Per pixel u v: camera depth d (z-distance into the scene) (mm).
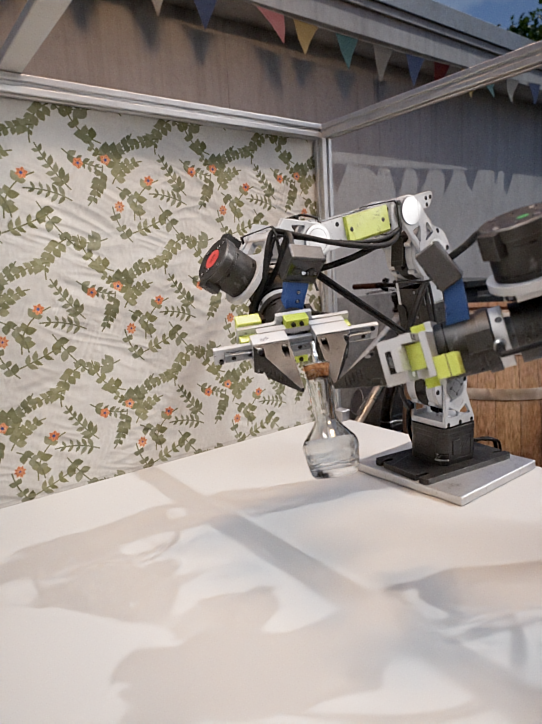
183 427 1096
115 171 963
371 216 760
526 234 427
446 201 3760
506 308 2350
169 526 795
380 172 3344
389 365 463
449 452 903
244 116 1084
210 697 466
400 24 3034
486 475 880
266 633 545
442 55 3273
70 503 901
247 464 1040
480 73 906
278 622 561
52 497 931
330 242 664
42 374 918
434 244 482
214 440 1145
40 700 473
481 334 471
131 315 1006
